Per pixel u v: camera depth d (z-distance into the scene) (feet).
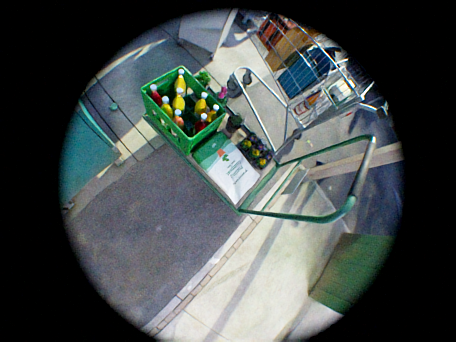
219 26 3.759
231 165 3.303
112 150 2.866
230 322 3.849
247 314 4.044
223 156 3.253
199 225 4.020
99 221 3.235
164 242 3.671
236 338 3.812
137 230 3.504
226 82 4.999
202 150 3.099
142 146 3.825
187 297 3.630
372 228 6.690
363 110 8.144
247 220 4.503
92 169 2.777
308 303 4.791
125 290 3.172
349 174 6.517
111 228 3.308
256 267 4.357
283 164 3.875
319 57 3.172
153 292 3.385
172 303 3.484
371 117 8.439
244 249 4.319
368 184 7.021
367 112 8.329
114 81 3.760
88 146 2.205
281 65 2.980
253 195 3.787
